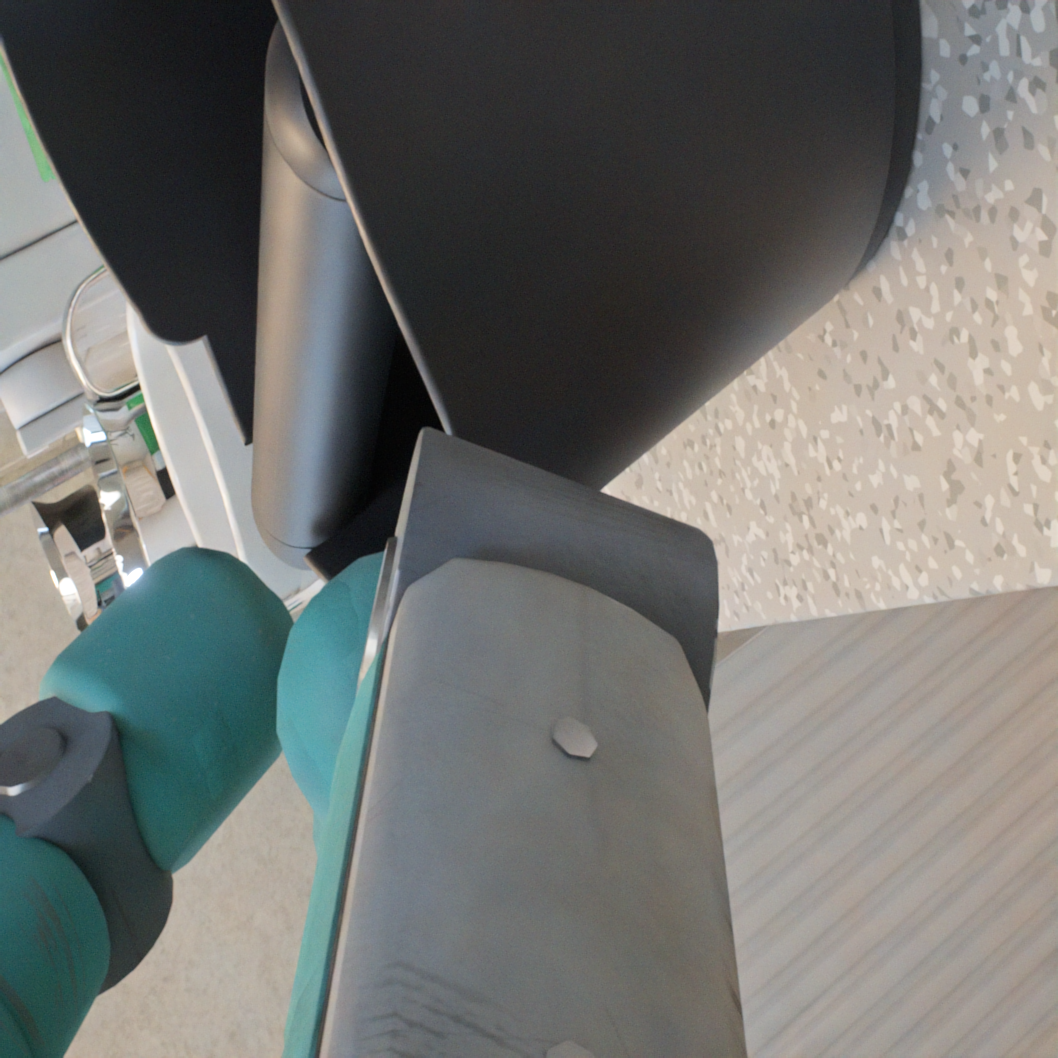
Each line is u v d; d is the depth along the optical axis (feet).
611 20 0.624
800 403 0.947
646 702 0.213
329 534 0.869
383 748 0.198
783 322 0.776
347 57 0.567
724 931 0.190
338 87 0.564
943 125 0.742
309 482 0.805
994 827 4.167
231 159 0.906
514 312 0.617
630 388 0.690
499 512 0.241
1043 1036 4.178
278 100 0.573
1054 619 4.310
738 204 0.683
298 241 0.624
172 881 0.446
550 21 0.610
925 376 0.823
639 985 0.169
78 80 0.845
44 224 2.138
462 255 0.594
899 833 4.059
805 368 0.929
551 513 0.245
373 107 0.570
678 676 0.223
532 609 0.219
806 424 0.949
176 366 1.182
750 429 1.015
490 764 0.190
